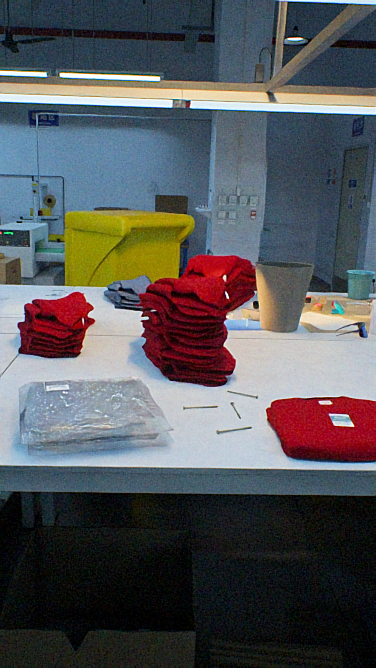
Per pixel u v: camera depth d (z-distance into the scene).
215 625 2.125
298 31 9.330
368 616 1.985
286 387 1.931
